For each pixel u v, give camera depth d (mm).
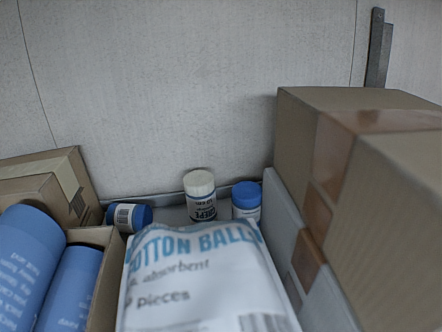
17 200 231
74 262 223
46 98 320
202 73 349
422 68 390
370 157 117
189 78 350
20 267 152
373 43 337
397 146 114
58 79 309
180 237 196
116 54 310
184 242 189
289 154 253
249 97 382
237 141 423
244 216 364
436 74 402
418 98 233
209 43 326
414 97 236
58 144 366
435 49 367
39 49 277
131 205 379
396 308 91
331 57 361
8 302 124
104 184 426
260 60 351
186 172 441
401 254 92
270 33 329
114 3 270
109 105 350
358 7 314
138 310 134
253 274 150
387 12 320
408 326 79
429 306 69
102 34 290
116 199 434
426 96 431
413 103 207
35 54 279
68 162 312
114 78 329
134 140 390
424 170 90
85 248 245
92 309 163
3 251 148
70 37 281
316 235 194
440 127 137
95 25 280
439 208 70
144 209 372
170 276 156
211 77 355
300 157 223
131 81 337
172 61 332
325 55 358
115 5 271
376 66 346
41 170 273
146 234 199
